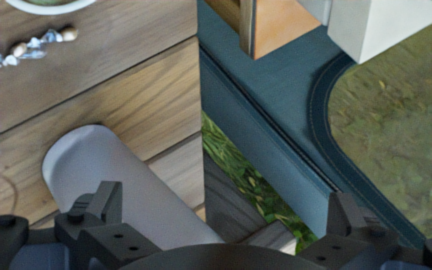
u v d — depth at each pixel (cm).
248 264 12.7
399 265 21.2
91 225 21.4
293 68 101.5
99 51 49.4
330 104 352.1
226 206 85.3
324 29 105.7
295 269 13.0
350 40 75.4
